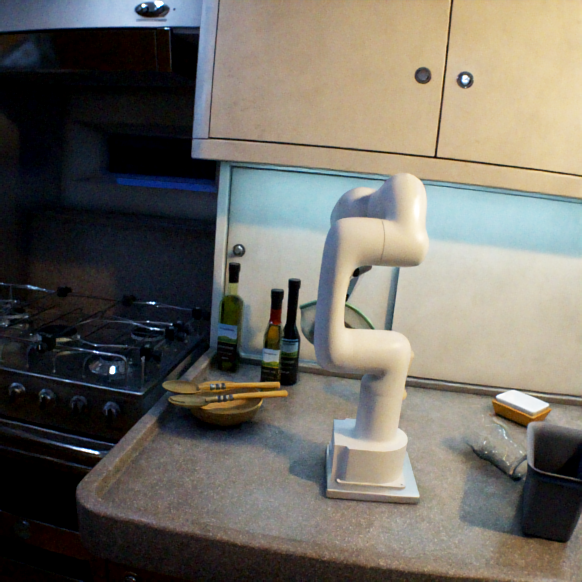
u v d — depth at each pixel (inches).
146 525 32.10
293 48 47.89
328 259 35.92
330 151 49.47
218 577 32.16
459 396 58.63
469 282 57.51
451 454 46.06
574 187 46.78
